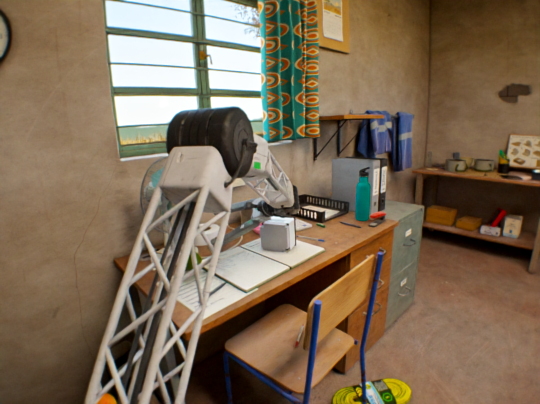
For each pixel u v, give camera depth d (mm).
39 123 954
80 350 1167
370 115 1833
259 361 1045
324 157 2064
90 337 1190
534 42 2295
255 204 1041
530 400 1162
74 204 1080
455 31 2781
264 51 1443
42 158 981
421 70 2934
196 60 1458
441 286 2242
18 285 982
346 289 899
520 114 2546
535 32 2260
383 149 2305
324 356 1054
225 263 1109
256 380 1481
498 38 2516
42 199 1002
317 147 1995
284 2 1458
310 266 1080
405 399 1279
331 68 1957
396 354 1598
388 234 1507
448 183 3196
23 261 985
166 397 364
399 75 2618
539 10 2160
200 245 1315
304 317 1283
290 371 993
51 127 983
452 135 3056
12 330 980
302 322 1250
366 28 2161
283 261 1105
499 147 2748
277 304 1749
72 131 1033
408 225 1749
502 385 1293
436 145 3204
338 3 1857
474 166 2750
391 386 1353
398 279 1789
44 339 1064
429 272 2468
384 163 1741
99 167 1121
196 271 427
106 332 375
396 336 1742
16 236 959
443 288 2213
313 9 1589
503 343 1574
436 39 2936
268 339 1157
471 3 2596
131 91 1277
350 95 2151
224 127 464
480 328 1728
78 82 1017
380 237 1449
